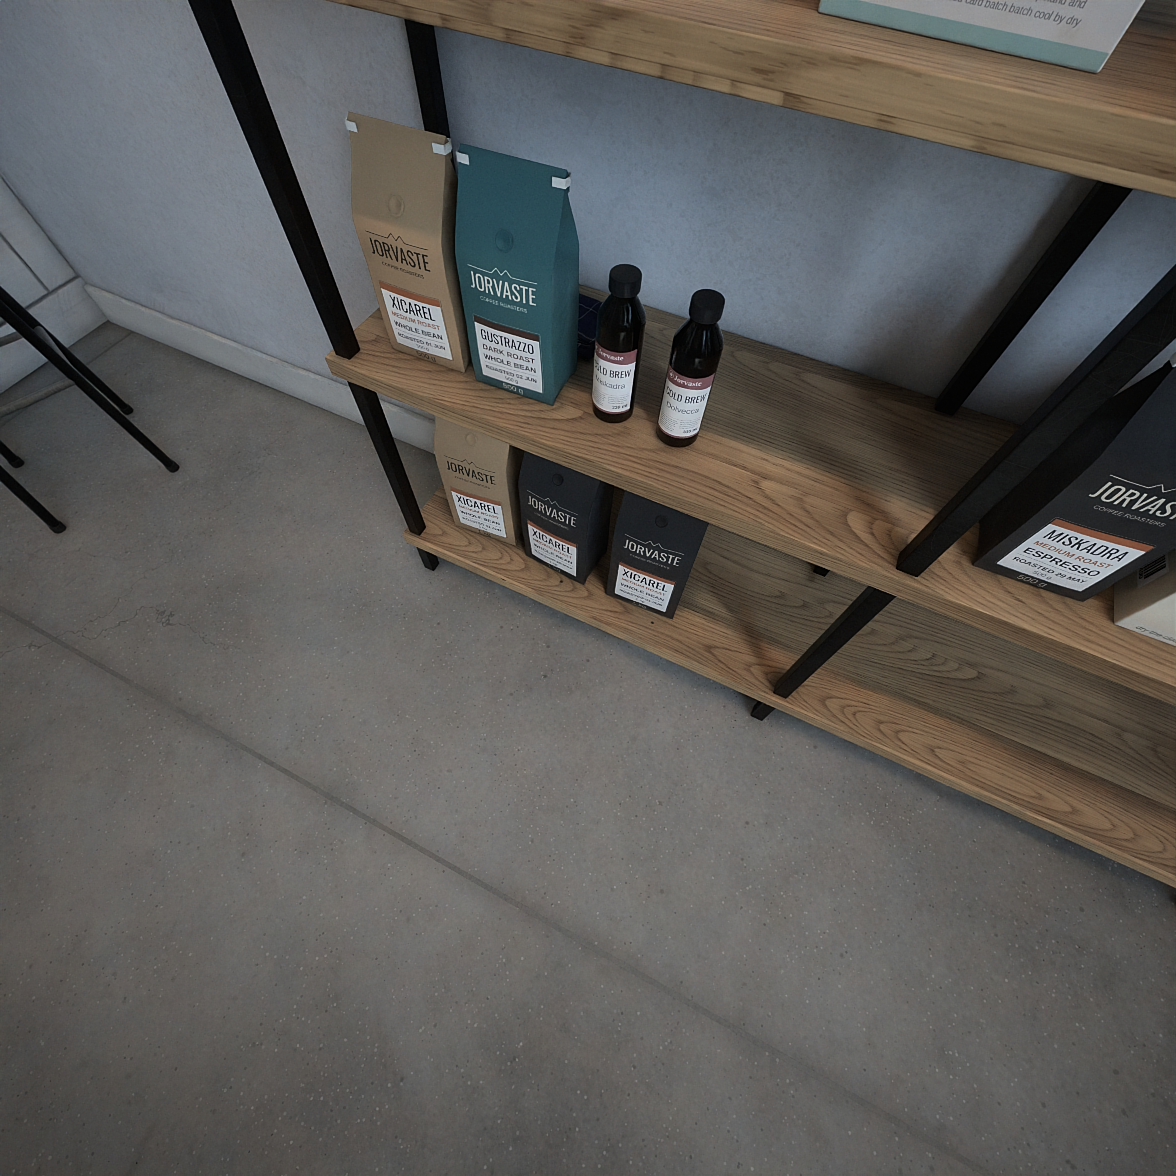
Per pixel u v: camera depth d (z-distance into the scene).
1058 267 0.574
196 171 1.042
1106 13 0.289
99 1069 0.824
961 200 0.591
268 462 1.396
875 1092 0.834
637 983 0.892
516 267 0.588
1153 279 0.573
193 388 1.516
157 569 1.239
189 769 1.034
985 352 0.666
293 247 0.642
